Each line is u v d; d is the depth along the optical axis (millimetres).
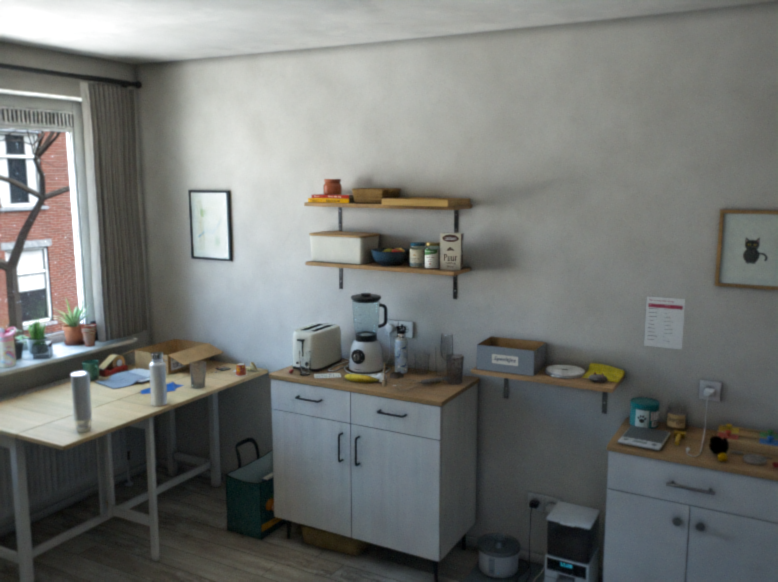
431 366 3600
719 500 2669
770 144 2777
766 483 2586
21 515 3196
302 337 3557
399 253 3414
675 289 3010
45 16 2952
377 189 3396
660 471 2753
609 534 2882
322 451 3448
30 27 3181
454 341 3521
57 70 3813
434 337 3569
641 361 3116
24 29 3227
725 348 2952
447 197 3432
